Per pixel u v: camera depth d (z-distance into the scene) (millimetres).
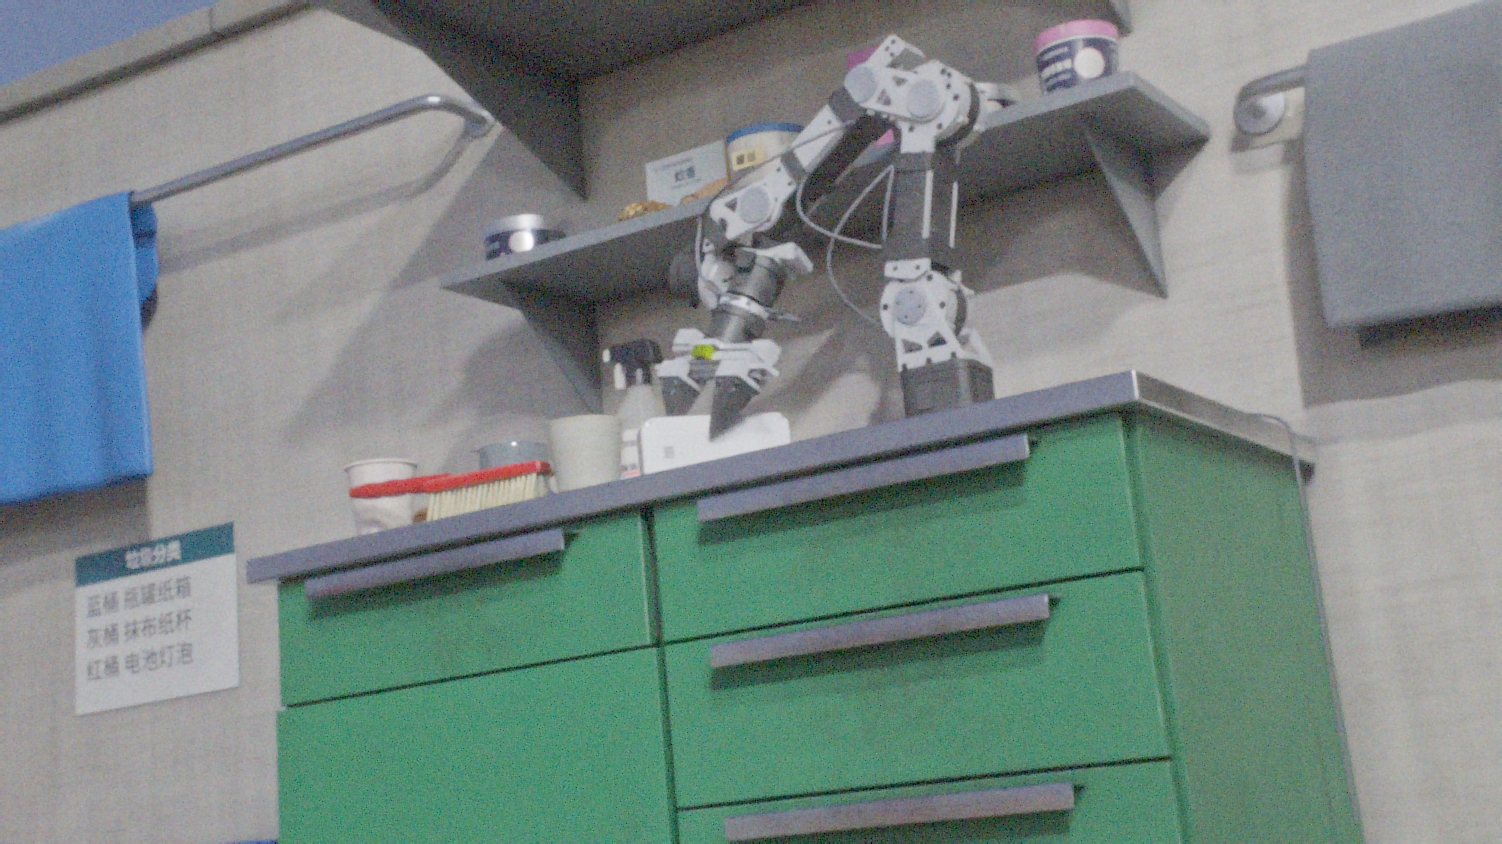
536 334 2761
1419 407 2247
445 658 2274
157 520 3307
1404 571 2232
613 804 2124
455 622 2274
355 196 3172
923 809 1893
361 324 3128
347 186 3184
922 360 2156
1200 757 1852
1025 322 2516
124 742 3272
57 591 3408
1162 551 1878
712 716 2073
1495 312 2194
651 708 2115
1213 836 1839
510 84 2820
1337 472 2284
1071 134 2353
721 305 2305
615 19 2749
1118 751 1835
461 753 2243
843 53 2718
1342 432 2288
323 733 2356
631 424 2823
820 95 2729
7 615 3464
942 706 1935
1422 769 2195
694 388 2325
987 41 2602
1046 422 1912
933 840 1921
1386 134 2192
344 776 2329
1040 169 2467
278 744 2391
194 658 3212
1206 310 2392
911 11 2670
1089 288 2476
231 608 3185
